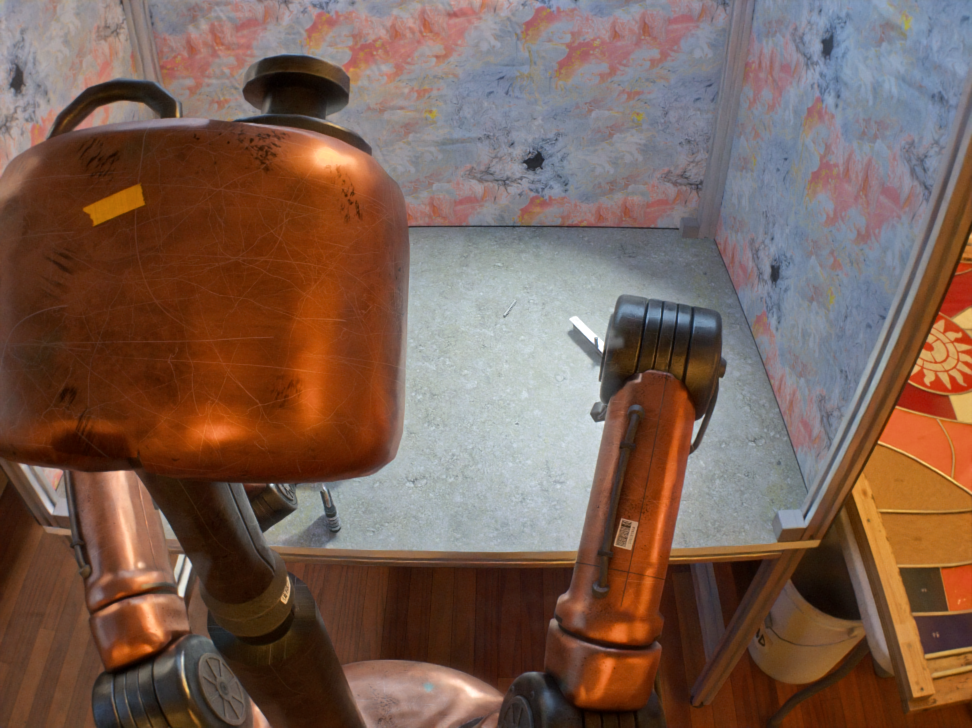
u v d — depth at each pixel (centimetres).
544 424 128.0
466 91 151.2
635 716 52.5
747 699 160.0
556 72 147.9
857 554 106.2
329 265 19.8
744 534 110.0
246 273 18.5
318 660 32.2
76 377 17.7
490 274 160.2
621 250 166.9
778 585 119.6
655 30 140.7
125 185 18.3
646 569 53.0
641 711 52.8
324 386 19.4
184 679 52.1
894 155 84.8
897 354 81.7
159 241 18.1
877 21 84.5
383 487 118.1
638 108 152.9
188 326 18.0
